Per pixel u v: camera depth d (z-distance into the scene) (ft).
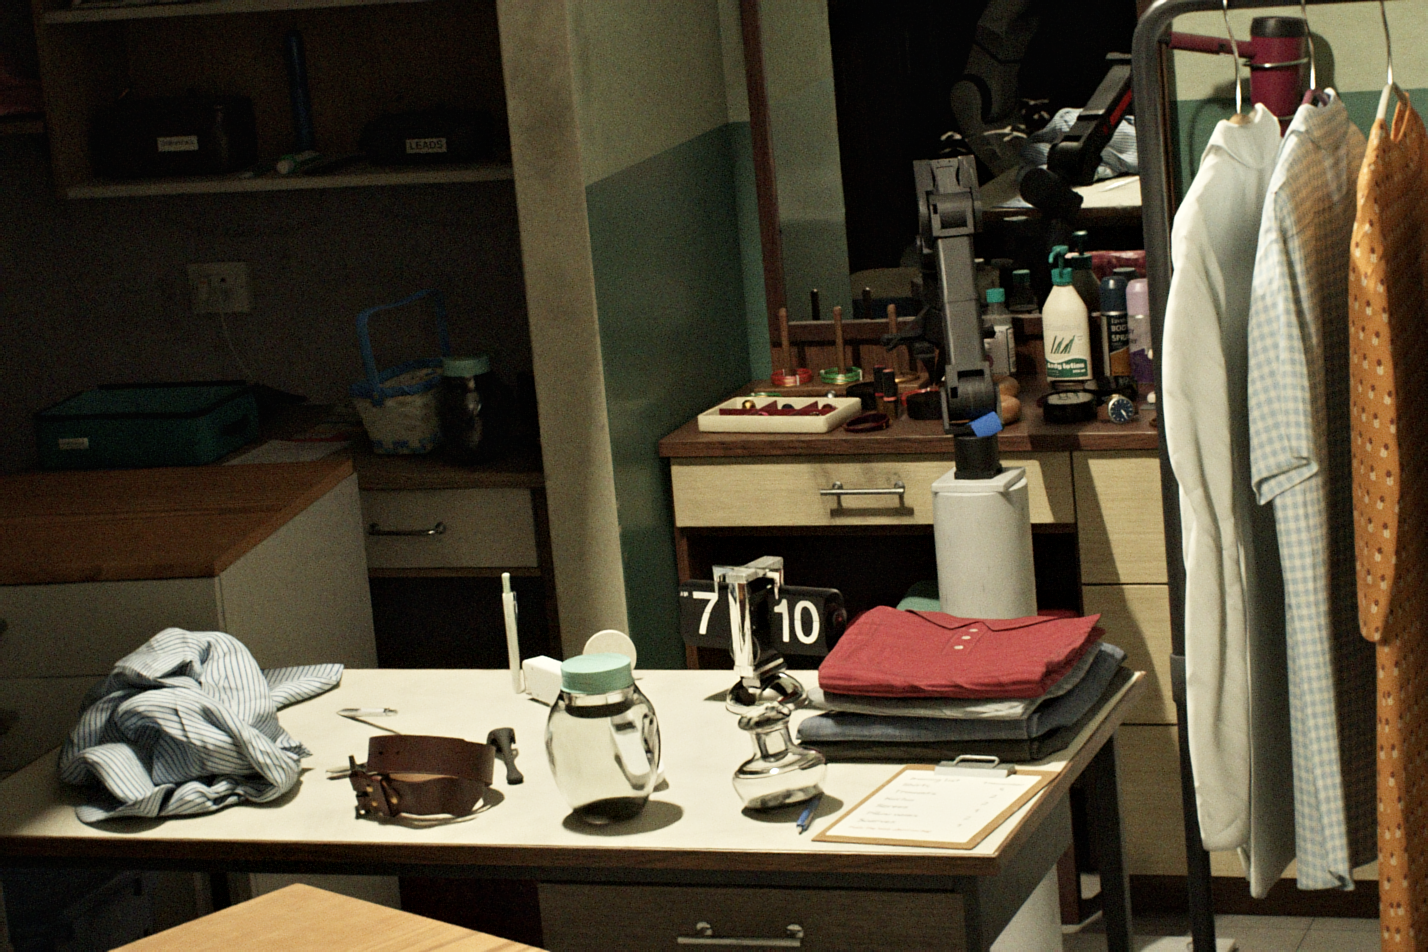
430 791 12.957
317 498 17.912
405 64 20.501
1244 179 12.240
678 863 12.483
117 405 20.471
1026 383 19.446
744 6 19.662
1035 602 17.294
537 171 18.167
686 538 19.081
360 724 14.304
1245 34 18.995
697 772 13.294
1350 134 12.617
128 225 21.304
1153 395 18.584
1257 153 12.352
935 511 17.201
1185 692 12.835
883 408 18.989
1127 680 13.901
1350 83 18.878
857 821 12.531
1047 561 19.882
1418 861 12.186
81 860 13.357
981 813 12.493
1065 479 18.285
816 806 12.728
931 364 18.640
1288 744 12.860
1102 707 13.617
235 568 16.790
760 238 19.970
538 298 18.314
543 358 18.376
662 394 19.025
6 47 21.304
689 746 13.615
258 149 20.904
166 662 13.665
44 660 16.791
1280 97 18.652
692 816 12.802
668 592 19.065
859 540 20.203
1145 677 13.997
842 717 13.238
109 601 16.665
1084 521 18.301
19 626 16.780
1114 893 14.075
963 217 17.375
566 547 18.563
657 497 18.940
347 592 18.284
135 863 13.287
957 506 17.071
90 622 16.706
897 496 18.588
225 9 19.829
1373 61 18.816
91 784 13.853
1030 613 17.237
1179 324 11.798
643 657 18.729
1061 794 12.861
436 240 20.704
